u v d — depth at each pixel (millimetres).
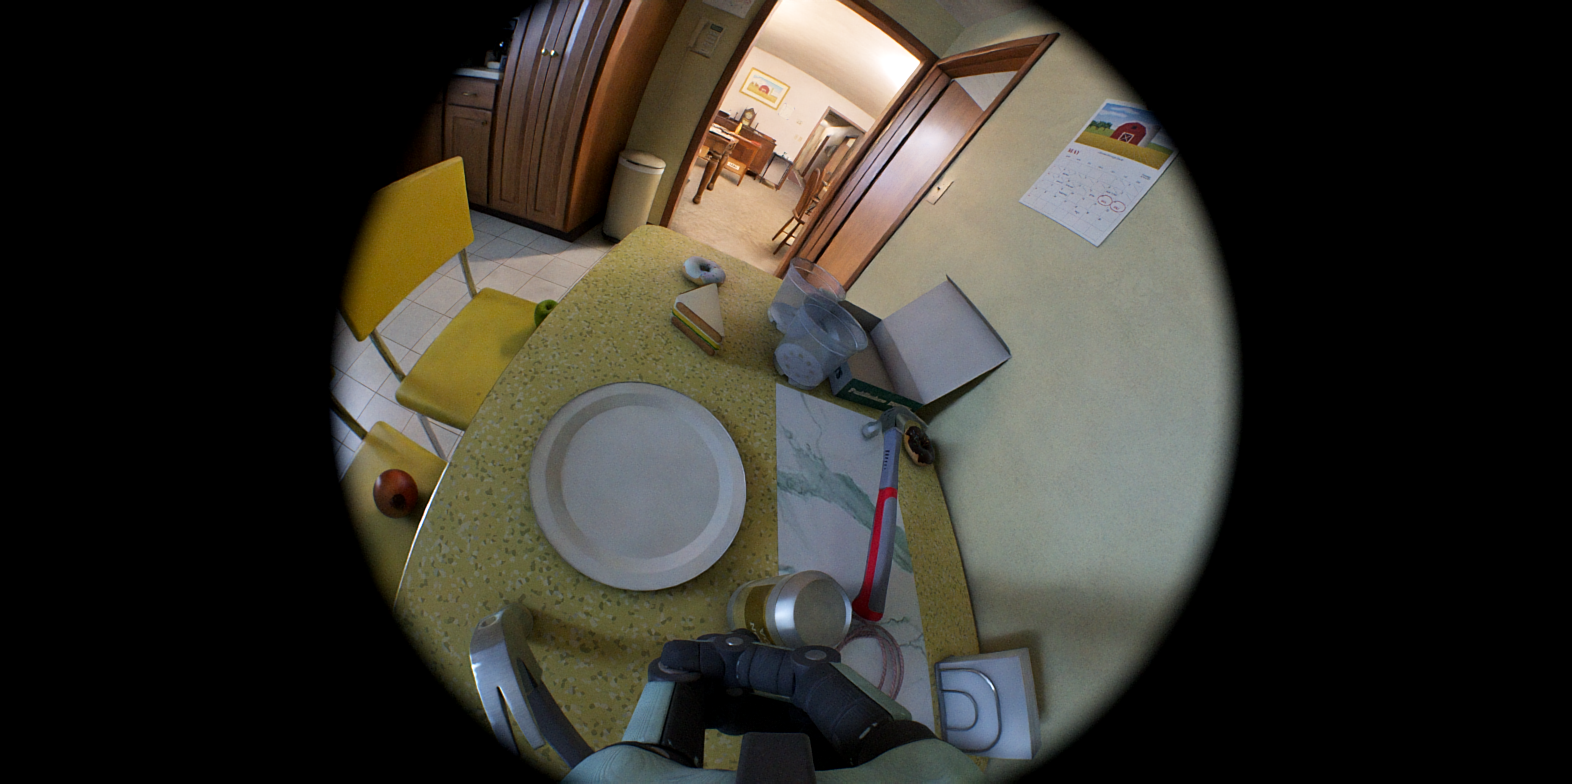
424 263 291
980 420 531
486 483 177
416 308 658
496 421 211
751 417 402
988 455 490
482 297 500
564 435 243
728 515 288
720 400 392
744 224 3002
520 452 212
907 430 562
